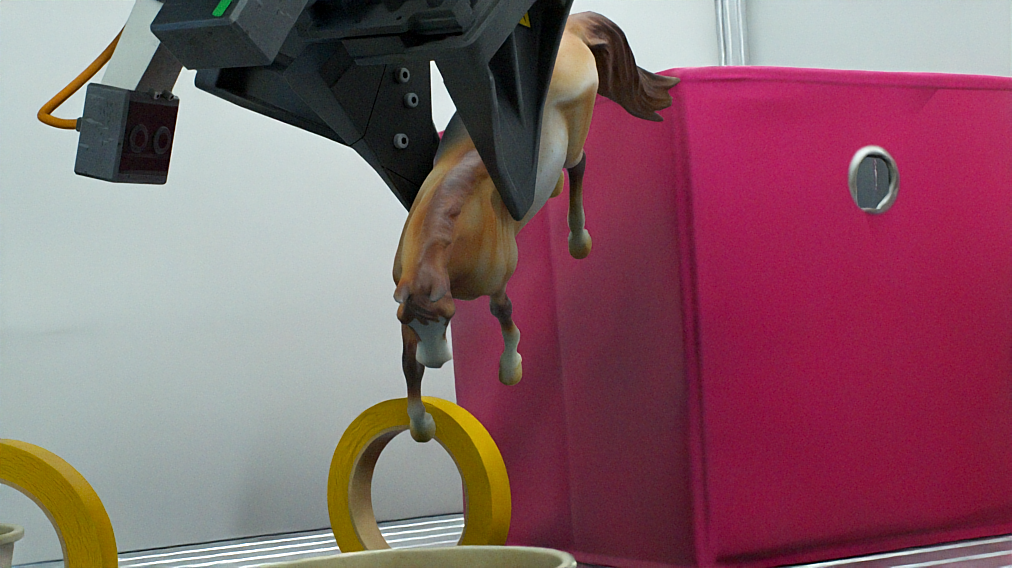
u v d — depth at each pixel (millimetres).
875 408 1011
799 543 980
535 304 1080
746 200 968
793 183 986
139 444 1293
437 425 917
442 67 633
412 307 614
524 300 1090
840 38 1428
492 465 906
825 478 989
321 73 671
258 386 1337
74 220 1281
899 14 1362
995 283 1063
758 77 975
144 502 1292
